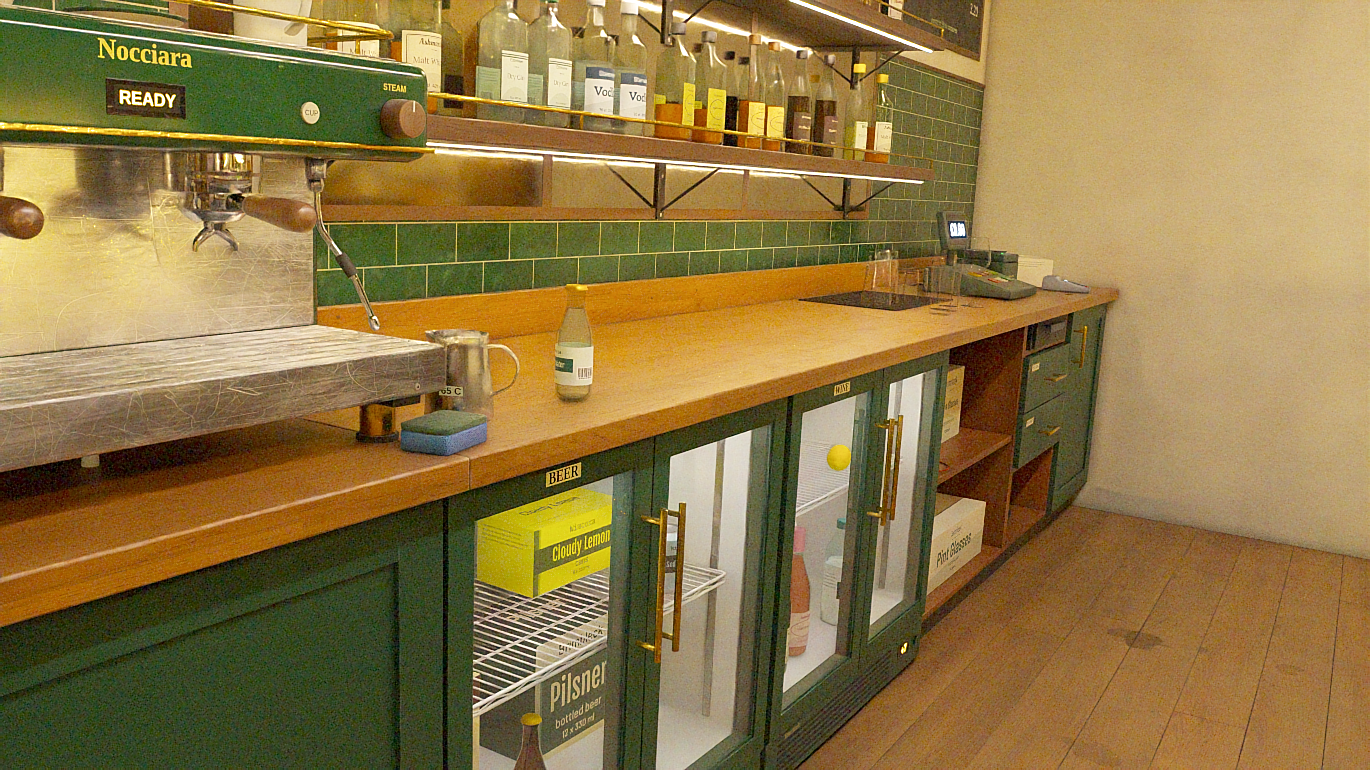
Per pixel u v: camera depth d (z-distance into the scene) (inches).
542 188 88.76
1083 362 164.84
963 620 128.28
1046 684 112.02
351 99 47.07
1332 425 157.97
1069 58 170.73
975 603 133.92
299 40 48.13
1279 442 162.04
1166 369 169.24
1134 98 166.52
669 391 67.70
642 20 97.00
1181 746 99.88
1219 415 166.02
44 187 43.79
